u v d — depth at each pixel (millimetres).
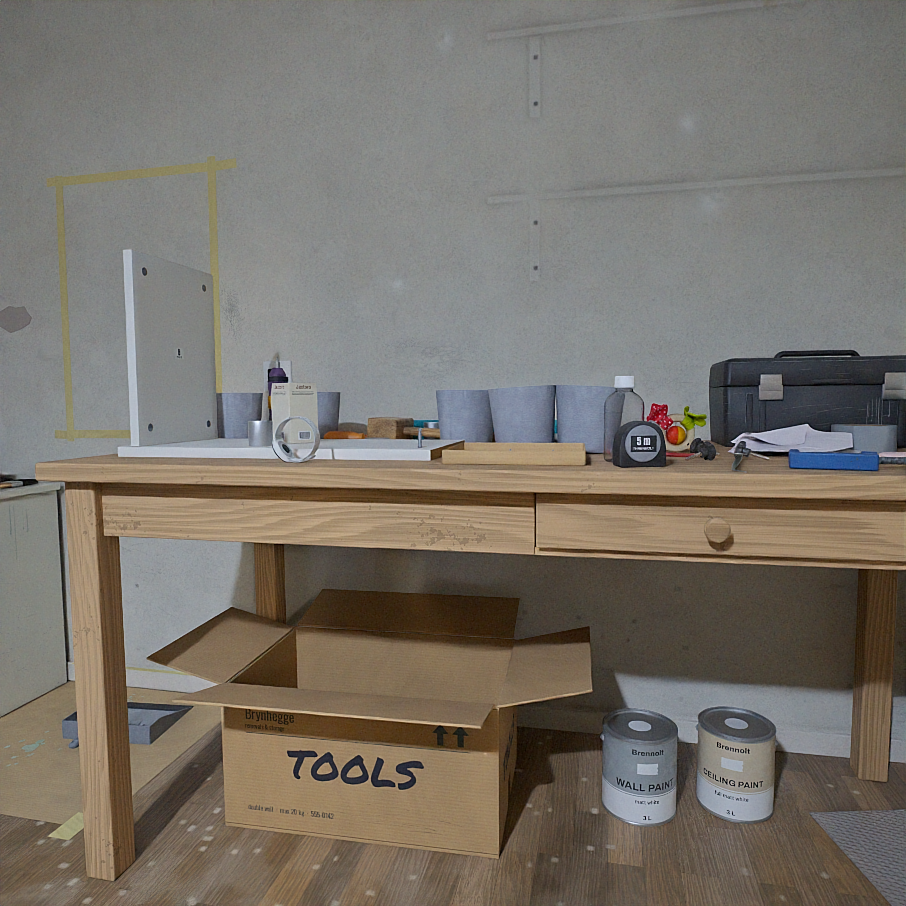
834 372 1294
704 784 1387
